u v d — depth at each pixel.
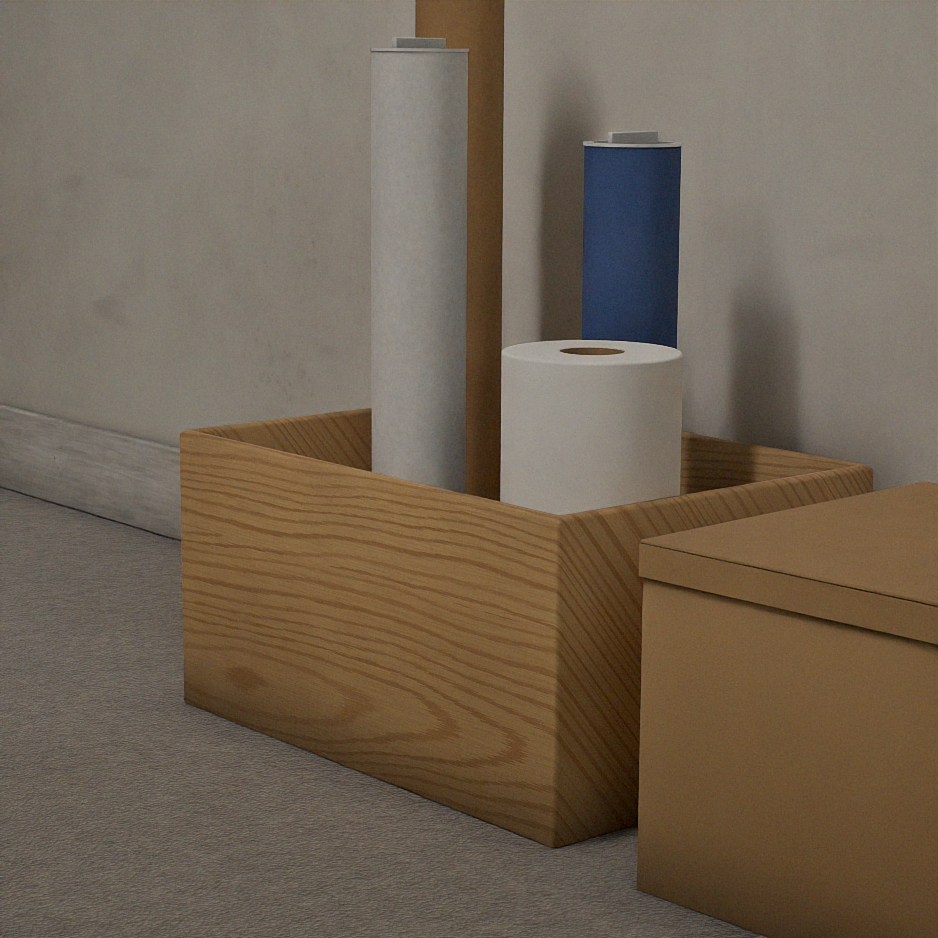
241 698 1.582
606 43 1.673
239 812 1.405
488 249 1.634
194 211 2.116
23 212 2.362
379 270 1.502
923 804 1.123
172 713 1.615
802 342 1.559
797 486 1.436
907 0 1.457
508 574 1.345
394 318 1.499
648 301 1.482
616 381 1.348
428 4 1.604
